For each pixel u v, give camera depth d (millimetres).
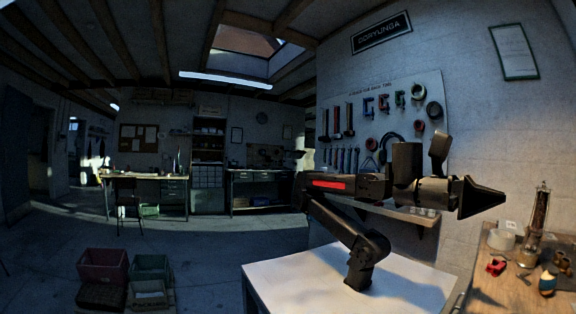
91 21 862
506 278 144
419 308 231
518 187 361
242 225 2875
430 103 782
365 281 333
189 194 3320
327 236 1617
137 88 2508
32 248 575
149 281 907
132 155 2745
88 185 3690
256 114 3908
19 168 847
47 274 502
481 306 128
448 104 726
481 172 565
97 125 4178
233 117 3672
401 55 960
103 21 858
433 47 740
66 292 517
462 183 166
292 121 4344
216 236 2359
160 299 796
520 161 357
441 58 712
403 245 953
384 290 320
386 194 315
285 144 4284
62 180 2341
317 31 1678
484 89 512
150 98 2661
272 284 373
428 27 730
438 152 221
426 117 847
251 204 3607
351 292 333
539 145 249
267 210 3818
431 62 778
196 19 1418
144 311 715
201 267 1573
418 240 865
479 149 577
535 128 264
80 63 1485
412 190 257
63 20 552
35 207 1277
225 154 3639
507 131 421
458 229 650
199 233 2375
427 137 848
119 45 1380
